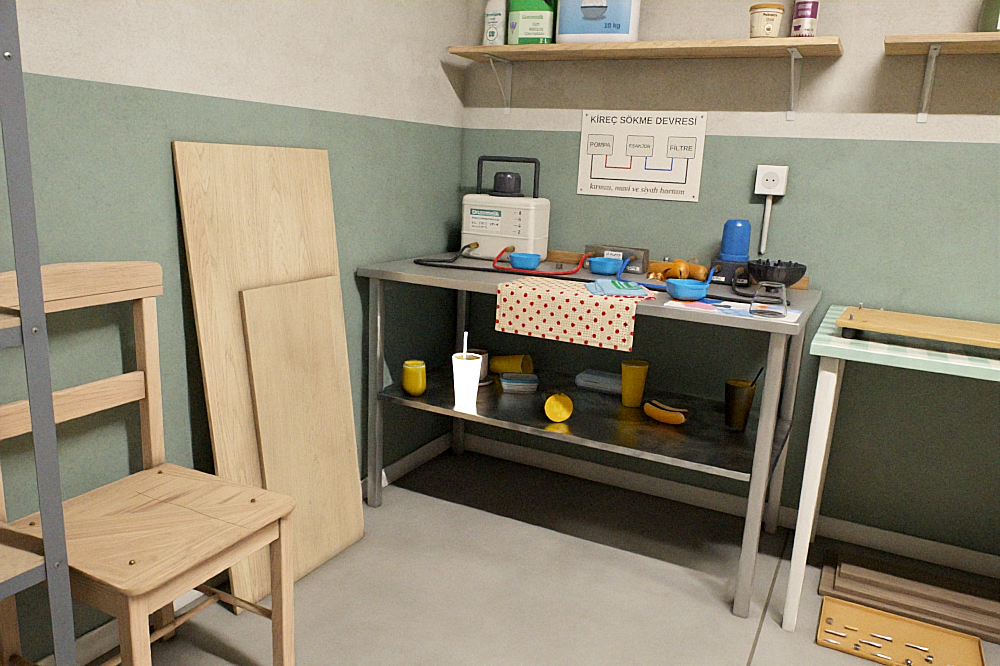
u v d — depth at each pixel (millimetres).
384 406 2598
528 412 2284
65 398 1459
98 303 1484
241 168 1849
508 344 2867
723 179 2398
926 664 1821
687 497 2641
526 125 2670
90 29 1480
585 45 2300
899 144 2160
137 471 1733
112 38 1523
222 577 2013
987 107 2049
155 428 1651
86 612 1668
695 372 2555
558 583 2099
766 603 2054
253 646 1767
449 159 2735
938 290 2182
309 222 2070
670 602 2034
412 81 2460
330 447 2149
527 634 1864
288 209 1996
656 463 2681
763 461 1878
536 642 1835
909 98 2128
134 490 1538
